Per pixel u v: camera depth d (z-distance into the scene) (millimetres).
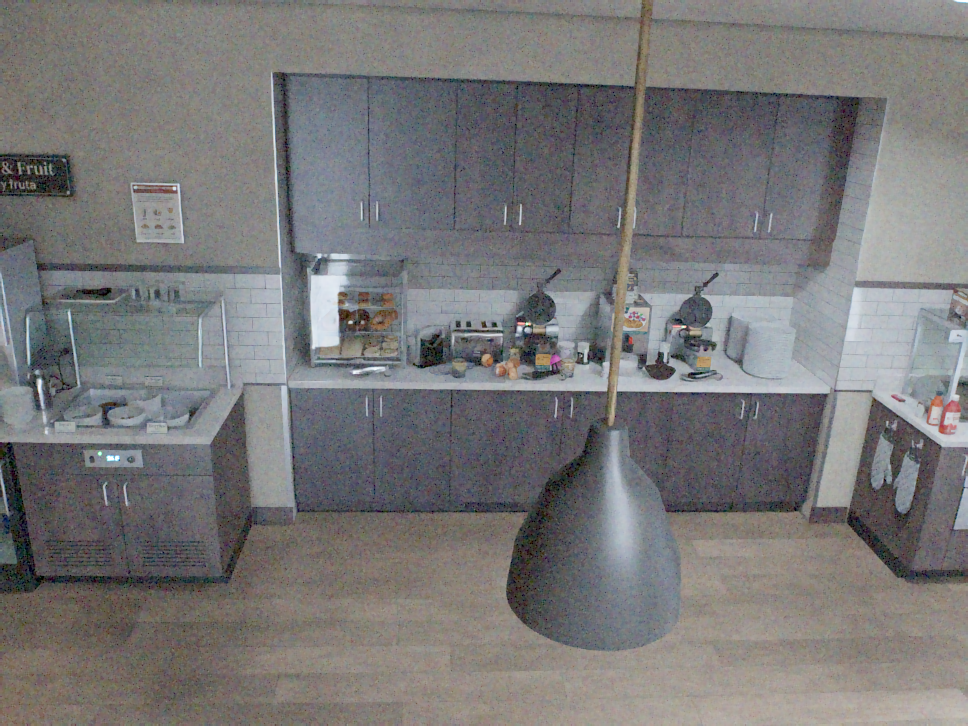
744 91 4387
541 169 4312
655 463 4722
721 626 3870
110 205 3960
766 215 4477
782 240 4557
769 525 4804
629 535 948
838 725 3270
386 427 4533
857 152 4331
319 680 3419
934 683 3525
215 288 4135
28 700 3226
